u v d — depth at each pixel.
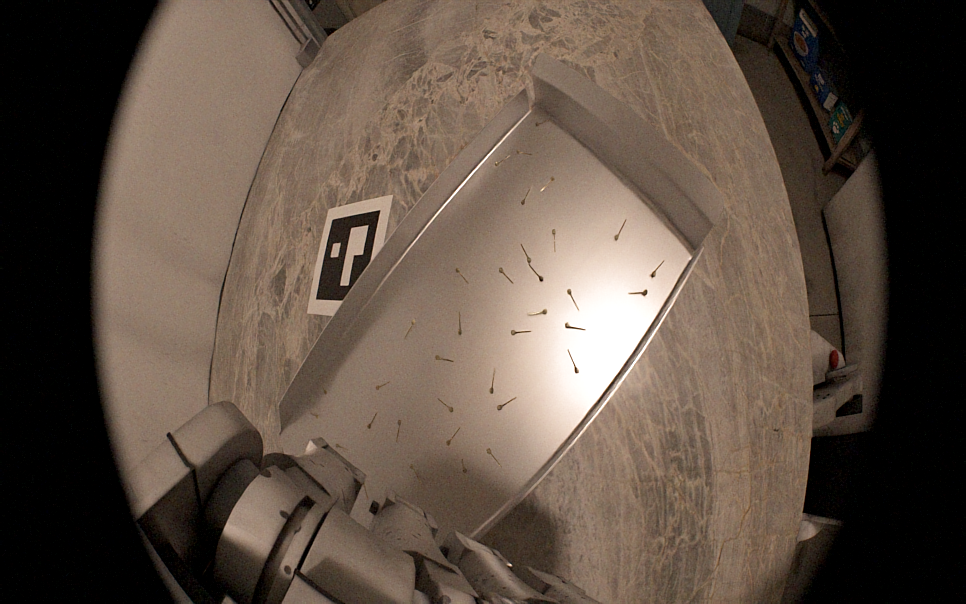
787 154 0.761
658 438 0.141
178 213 0.232
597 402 0.156
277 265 0.280
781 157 0.773
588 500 0.143
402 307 0.210
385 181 0.252
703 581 0.100
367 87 0.316
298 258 0.268
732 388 0.131
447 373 0.187
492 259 0.199
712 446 0.127
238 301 0.300
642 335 0.158
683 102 0.189
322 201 0.278
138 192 0.146
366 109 0.300
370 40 0.365
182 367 0.243
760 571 0.081
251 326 0.273
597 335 0.167
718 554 0.103
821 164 0.662
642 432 0.145
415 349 0.198
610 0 0.247
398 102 0.283
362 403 0.199
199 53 0.203
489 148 0.221
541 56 0.188
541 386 0.169
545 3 0.270
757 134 0.160
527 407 0.168
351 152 0.284
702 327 0.148
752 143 0.161
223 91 0.277
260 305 0.275
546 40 0.249
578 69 0.227
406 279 0.215
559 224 0.192
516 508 0.154
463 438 0.173
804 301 0.119
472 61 0.267
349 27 0.426
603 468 0.146
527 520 0.150
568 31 0.245
